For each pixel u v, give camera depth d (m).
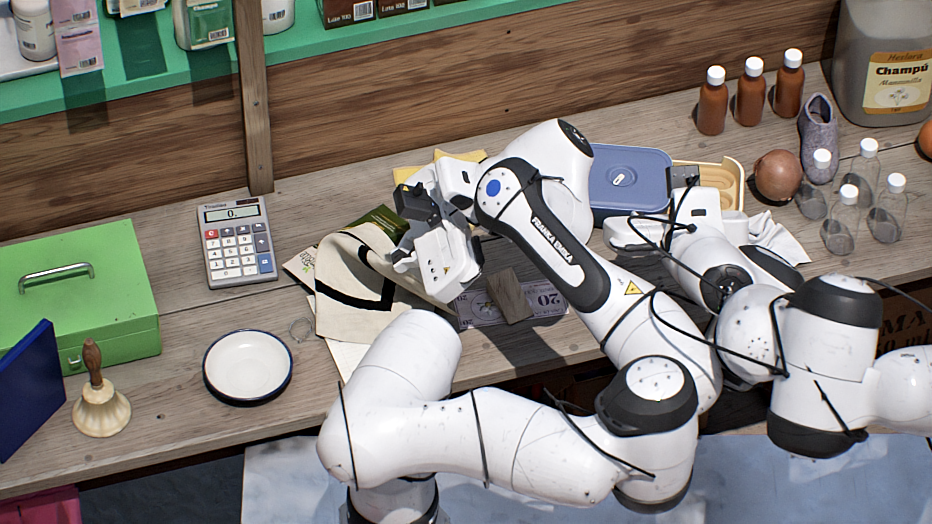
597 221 3.770
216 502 4.095
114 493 4.103
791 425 3.045
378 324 3.660
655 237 3.541
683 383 3.092
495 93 3.849
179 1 3.575
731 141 3.902
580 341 3.653
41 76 3.614
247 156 3.760
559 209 3.377
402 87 3.780
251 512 3.517
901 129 3.922
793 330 3.055
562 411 3.119
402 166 3.864
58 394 3.549
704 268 3.369
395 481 3.276
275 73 3.682
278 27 3.659
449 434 3.133
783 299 3.168
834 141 3.849
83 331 3.544
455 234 3.506
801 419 3.042
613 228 3.553
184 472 4.132
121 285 3.594
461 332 3.662
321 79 3.718
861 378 3.043
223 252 3.733
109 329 3.557
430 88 3.799
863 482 3.555
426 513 3.348
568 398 4.096
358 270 3.705
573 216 3.401
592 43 3.832
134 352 3.608
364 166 3.864
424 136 3.871
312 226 3.787
